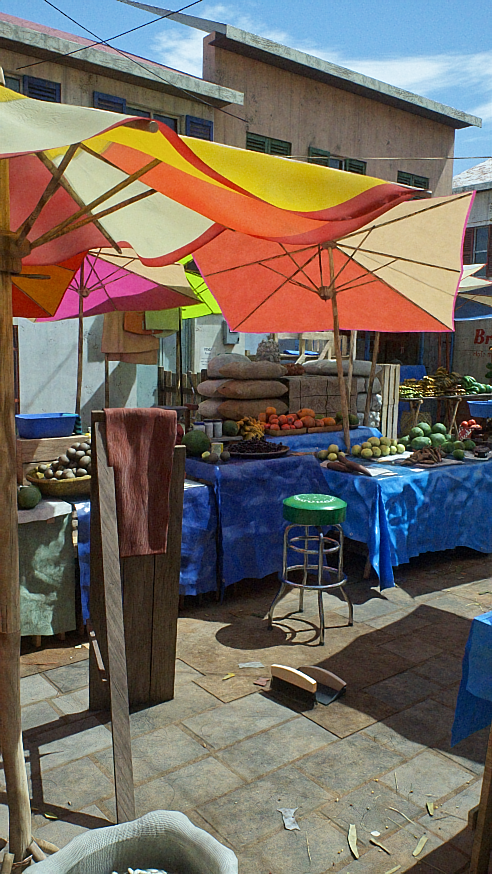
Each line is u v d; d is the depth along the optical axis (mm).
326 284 5834
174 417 2791
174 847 1296
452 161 13244
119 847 1288
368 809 2485
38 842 1833
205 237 1960
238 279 5698
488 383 12677
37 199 1951
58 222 2078
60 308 7727
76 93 8590
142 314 8713
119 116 1069
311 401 7445
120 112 8975
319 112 11055
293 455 4756
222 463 4387
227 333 10306
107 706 3131
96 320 9097
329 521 3833
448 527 5226
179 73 9127
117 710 2433
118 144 1542
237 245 5239
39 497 3738
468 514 5355
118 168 1687
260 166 1409
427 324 6031
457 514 5250
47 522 3666
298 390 7322
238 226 1716
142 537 2789
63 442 4305
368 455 5561
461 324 13031
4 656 1634
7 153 977
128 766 2394
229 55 9897
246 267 5581
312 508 3822
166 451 2797
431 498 5058
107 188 1794
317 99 10998
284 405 7266
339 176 1410
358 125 11614
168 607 3077
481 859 2122
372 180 1409
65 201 2012
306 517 3827
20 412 8609
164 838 1298
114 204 1888
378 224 4957
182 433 4936
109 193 1508
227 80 9924
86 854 1246
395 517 4846
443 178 13136
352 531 4814
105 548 2573
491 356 12403
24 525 3590
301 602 4301
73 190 1946
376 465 5277
